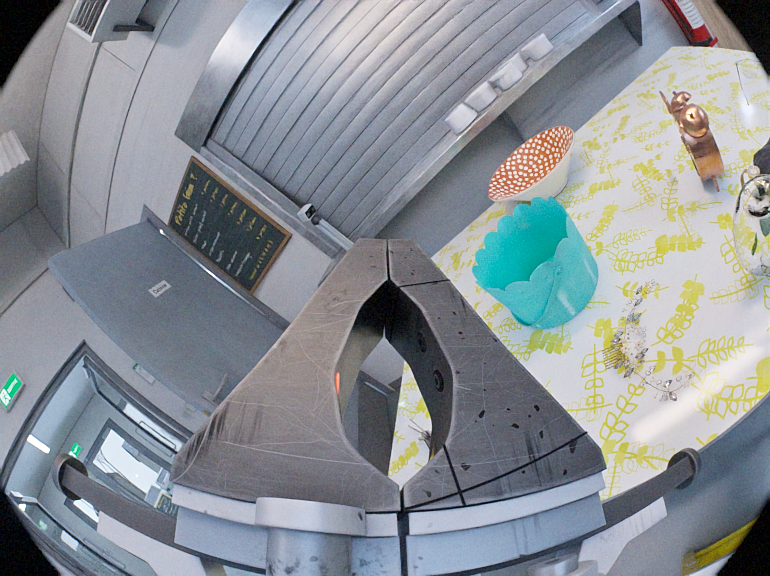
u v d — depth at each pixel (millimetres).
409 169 1324
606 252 405
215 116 1147
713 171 213
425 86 1089
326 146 1282
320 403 54
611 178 478
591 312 373
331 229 770
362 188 1402
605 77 842
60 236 1746
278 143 1271
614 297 349
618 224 408
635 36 646
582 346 355
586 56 812
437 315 73
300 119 1207
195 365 1118
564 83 915
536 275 356
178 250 1597
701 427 150
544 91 958
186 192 1393
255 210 1424
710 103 256
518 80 785
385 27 933
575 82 899
